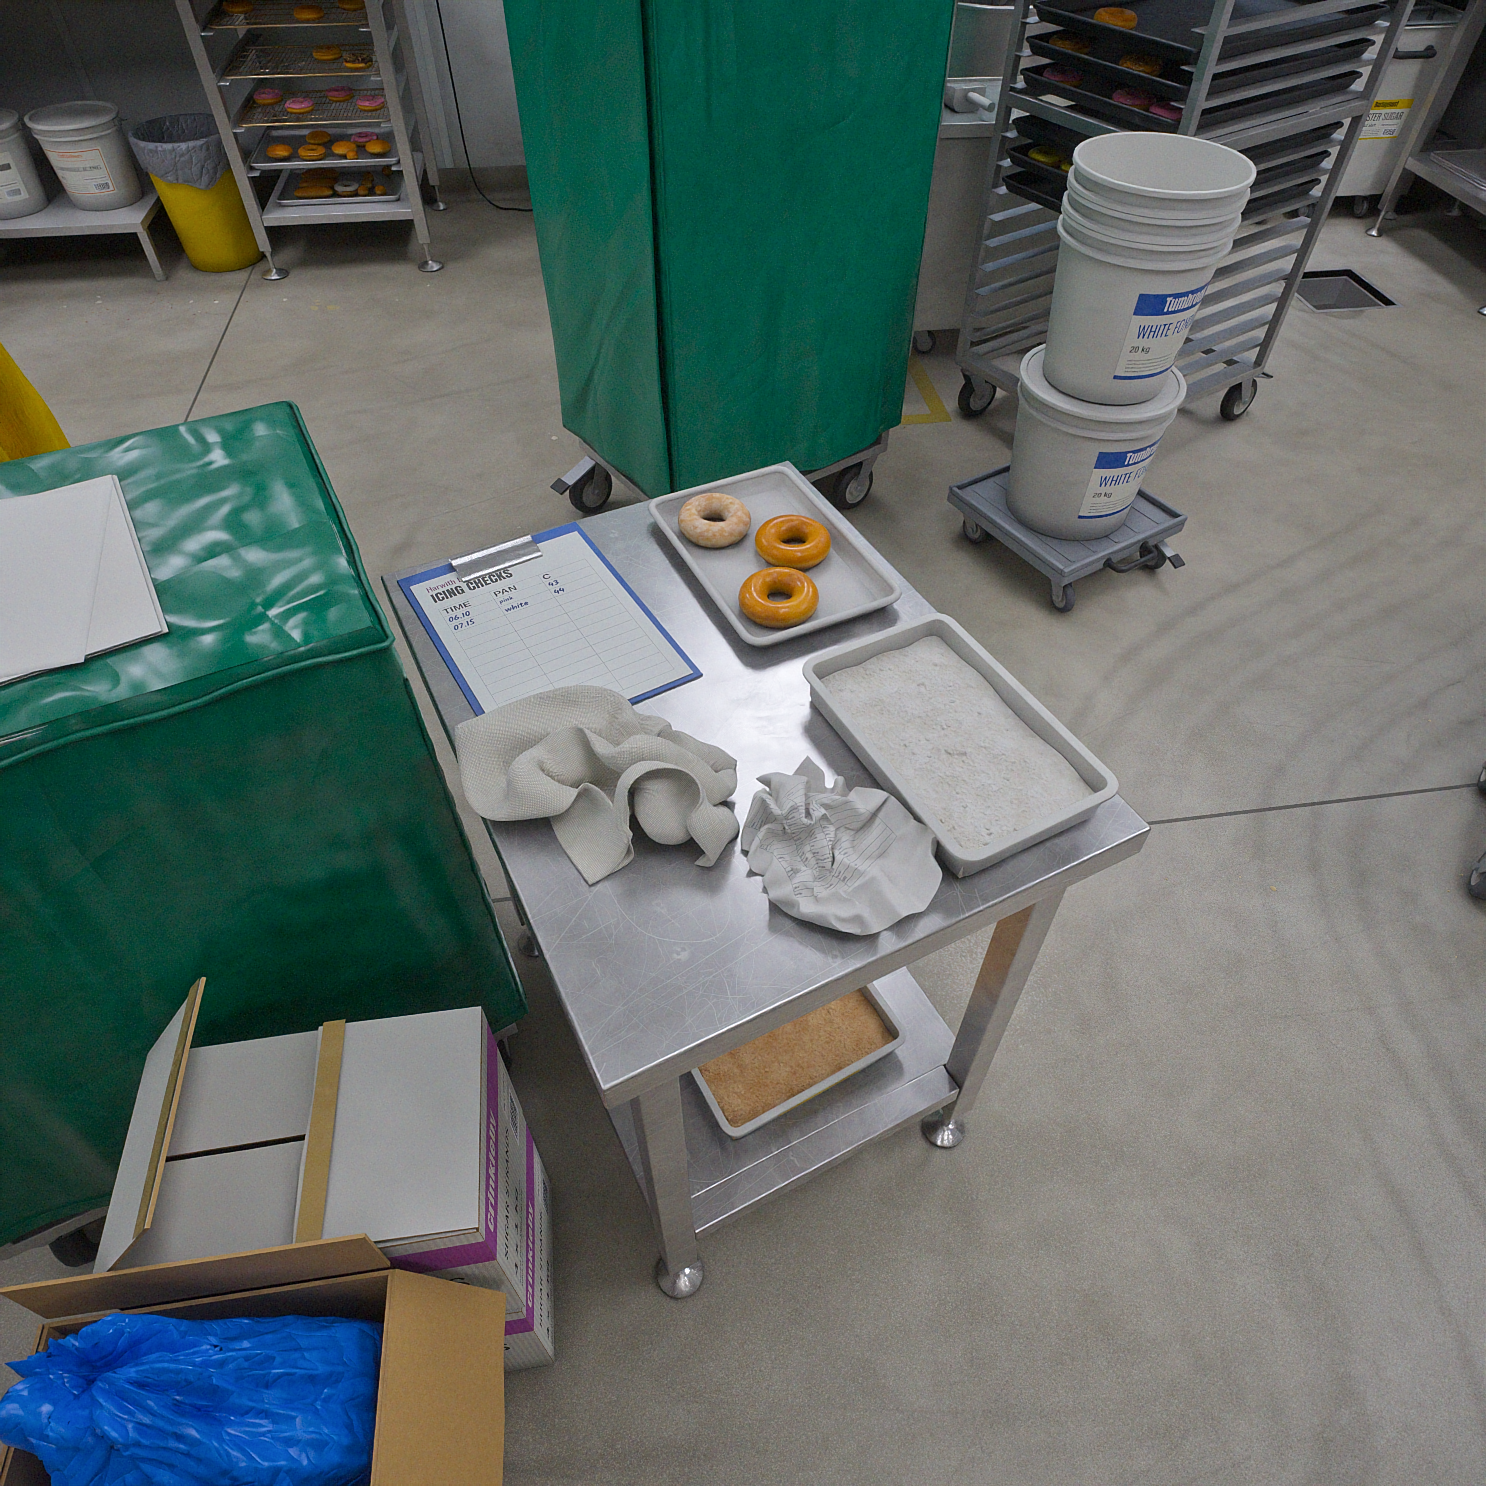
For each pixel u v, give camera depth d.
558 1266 1.385
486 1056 1.050
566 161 1.867
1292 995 1.673
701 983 0.816
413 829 1.043
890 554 2.481
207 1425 0.796
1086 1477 1.229
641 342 1.963
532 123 1.931
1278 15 2.003
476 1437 0.904
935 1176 1.470
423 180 3.974
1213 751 2.044
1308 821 1.923
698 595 1.151
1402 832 1.907
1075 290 1.958
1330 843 1.888
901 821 0.905
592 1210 1.435
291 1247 0.848
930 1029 1.413
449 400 2.970
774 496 1.281
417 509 2.594
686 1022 0.793
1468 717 2.115
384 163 3.364
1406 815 1.935
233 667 0.841
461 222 3.886
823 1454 1.243
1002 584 2.405
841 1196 1.450
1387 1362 1.315
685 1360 1.310
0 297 3.411
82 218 3.371
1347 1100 1.553
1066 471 2.181
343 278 3.535
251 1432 0.816
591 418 2.299
